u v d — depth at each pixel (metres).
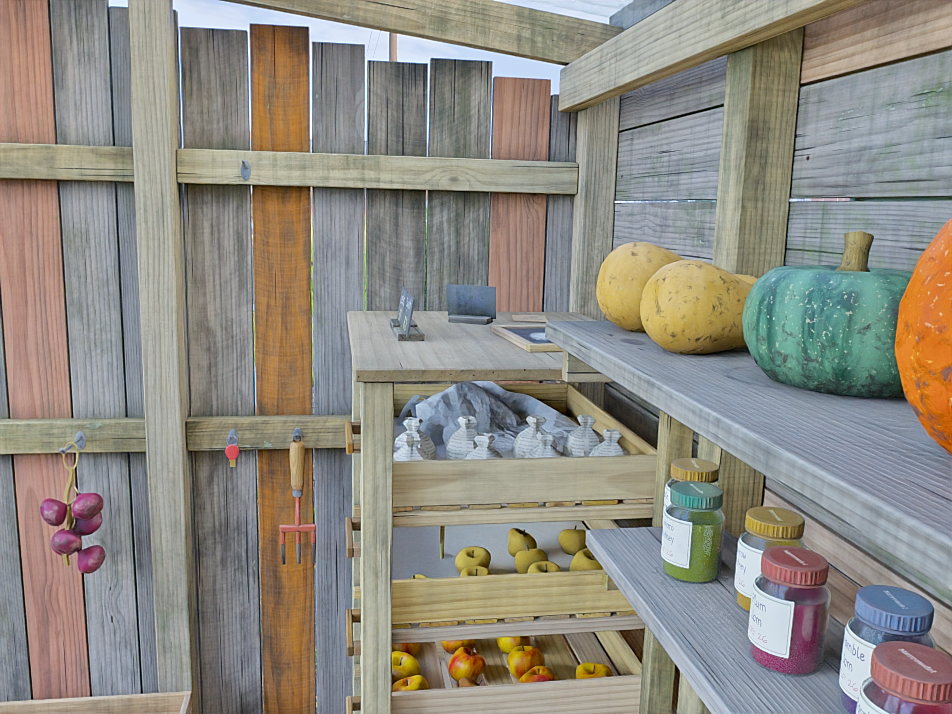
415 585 1.284
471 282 1.921
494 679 1.490
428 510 1.267
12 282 1.758
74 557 1.884
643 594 0.964
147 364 1.760
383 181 1.811
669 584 0.992
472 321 1.637
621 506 1.313
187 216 1.793
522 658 1.469
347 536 1.519
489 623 1.319
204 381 1.861
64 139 1.725
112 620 1.924
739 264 1.151
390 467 1.202
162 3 1.640
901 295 0.632
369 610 1.236
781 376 0.691
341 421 1.891
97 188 1.753
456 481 1.264
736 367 0.794
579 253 1.880
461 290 1.654
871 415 0.613
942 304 0.435
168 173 1.699
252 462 1.912
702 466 1.095
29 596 1.883
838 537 1.044
